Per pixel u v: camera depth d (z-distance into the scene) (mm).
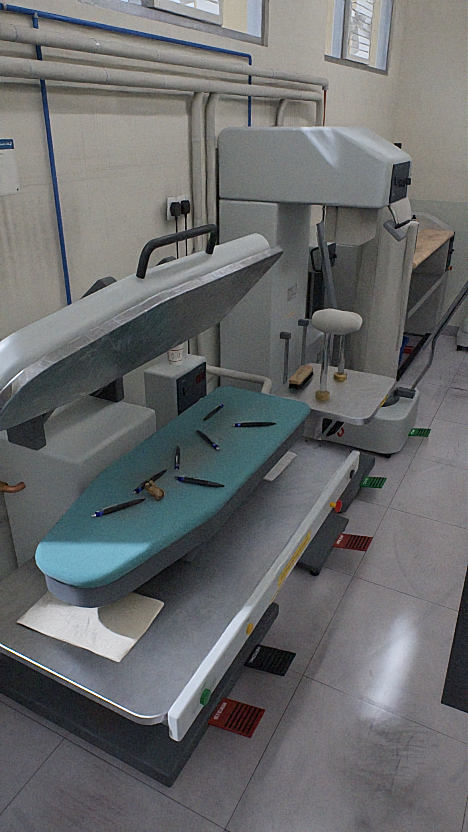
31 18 1698
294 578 2639
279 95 2980
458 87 4838
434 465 3510
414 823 1717
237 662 2118
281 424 1947
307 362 3635
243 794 1791
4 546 2044
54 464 1745
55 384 1278
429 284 4959
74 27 1842
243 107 2850
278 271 2780
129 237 2294
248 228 2720
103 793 1793
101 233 2148
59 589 1354
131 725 1897
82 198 2027
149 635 1409
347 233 2587
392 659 2241
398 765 1872
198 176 2550
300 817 1731
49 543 1396
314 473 2060
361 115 4377
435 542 2866
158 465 1713
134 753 1812
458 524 2995
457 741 1944
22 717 2022
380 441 3535
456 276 5411
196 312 1719
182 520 1476
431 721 2009
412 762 1880
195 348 2925
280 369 3066
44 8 1730
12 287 1840
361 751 1913
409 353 5199
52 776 1840
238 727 1881
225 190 2701
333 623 2402
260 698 2089
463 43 4708
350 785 1815
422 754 1904
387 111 4930
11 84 1685
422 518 3040
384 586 2594
